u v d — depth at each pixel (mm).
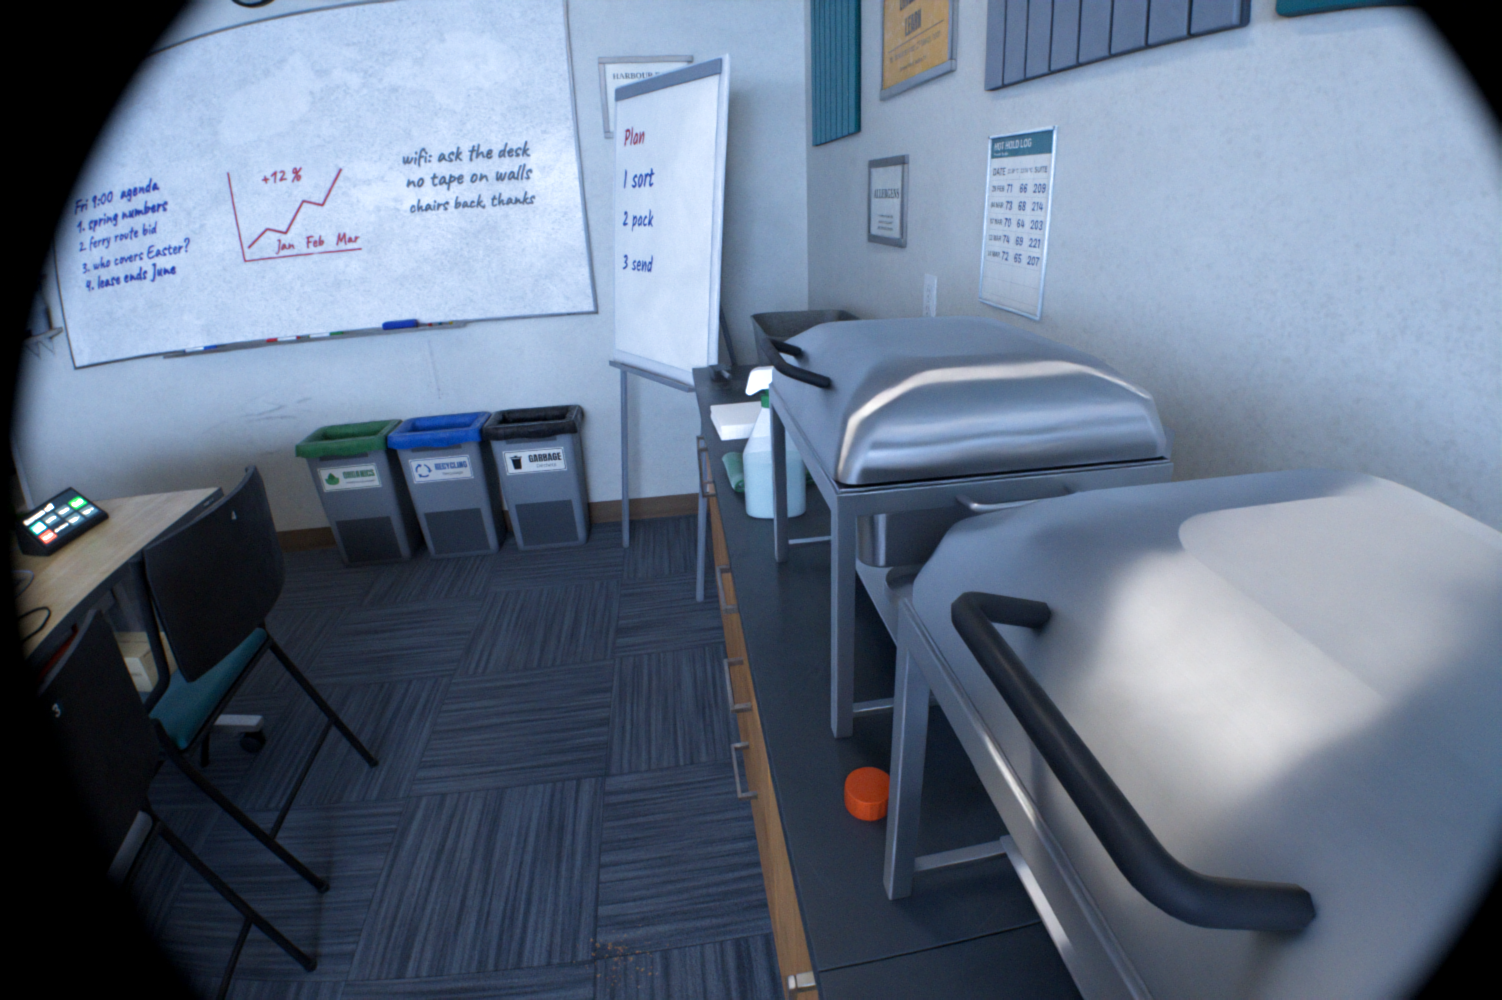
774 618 844
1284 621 227
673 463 3034
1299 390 617
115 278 2252
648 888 1415
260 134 2196
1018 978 436
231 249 2327
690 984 1221
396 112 2274
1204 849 178
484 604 2456
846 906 493
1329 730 182
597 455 2953
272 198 2293
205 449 2605
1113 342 901
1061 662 255
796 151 2611
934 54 1330
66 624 1039
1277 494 328
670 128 2074
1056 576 287
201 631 1121
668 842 1526
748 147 2574
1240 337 684
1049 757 188
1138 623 245
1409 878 139
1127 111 807
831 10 1987
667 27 2350
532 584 2583
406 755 1762
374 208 2387
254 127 2181
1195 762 197
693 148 2002
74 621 1063
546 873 1444
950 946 461
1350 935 140
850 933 473
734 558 986
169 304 2346
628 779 1701
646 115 2164
